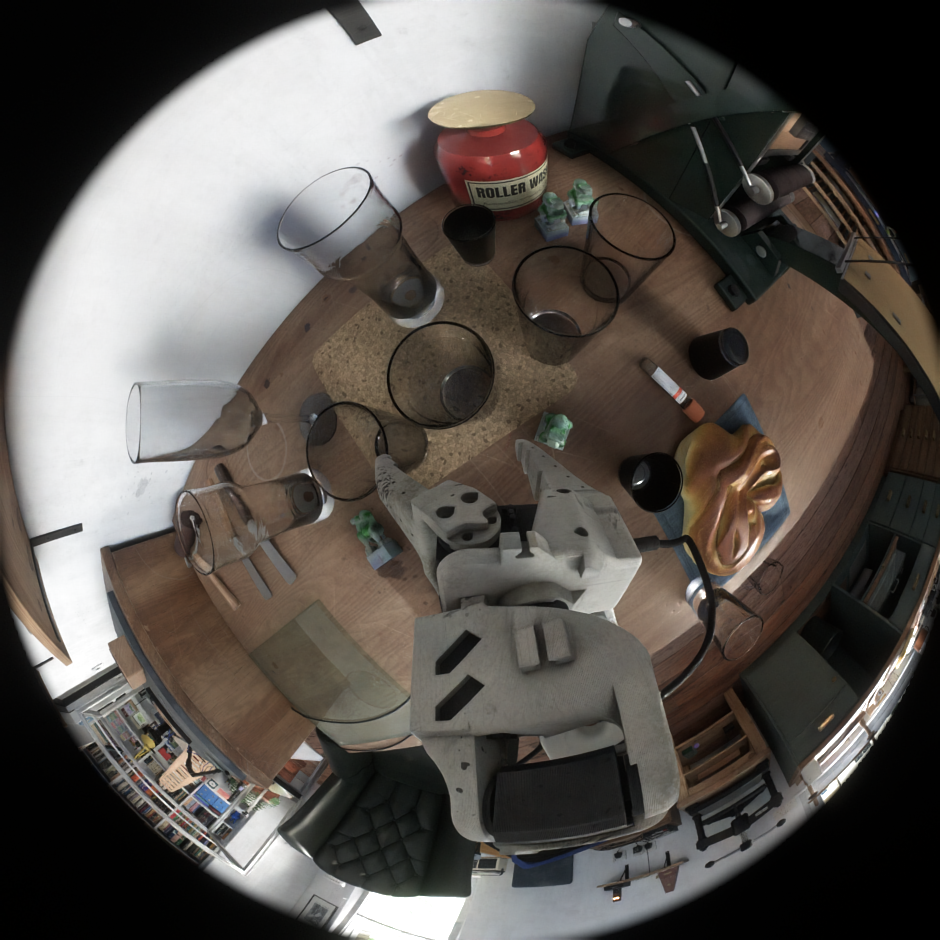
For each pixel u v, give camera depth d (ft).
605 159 0.691
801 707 1.337
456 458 0.947
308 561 1.107
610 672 0.184
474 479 0.956
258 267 0.700
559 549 0.268
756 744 1.680
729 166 0.289
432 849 1.820
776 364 0.713
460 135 0.506
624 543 0.301
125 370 0.485
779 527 0.775
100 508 0.639
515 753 2.844
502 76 0.350
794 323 0.655
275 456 1.081
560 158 0.751
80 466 0.426
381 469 0.468
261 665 1.309
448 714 0.205
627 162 0.624
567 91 0.448
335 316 0.975
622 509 0.890
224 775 3.636
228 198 0.378
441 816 2.529
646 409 0.844
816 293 0.572
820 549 2.740
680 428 0.829
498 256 0.861
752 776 1.190
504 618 0.254
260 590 1.155
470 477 0.957
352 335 0.960
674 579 0.879
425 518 0.319
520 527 0.329
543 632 0.228
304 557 1.109
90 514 0.569
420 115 0.466
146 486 0.944
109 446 0.573
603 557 0.274
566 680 0.189
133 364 0.508
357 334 0.957
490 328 0.886
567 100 0.508
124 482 0.761
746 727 2.188
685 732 3.512
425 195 0.865
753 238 0.545
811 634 2.516
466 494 0.336
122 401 0.544
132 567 0.909
